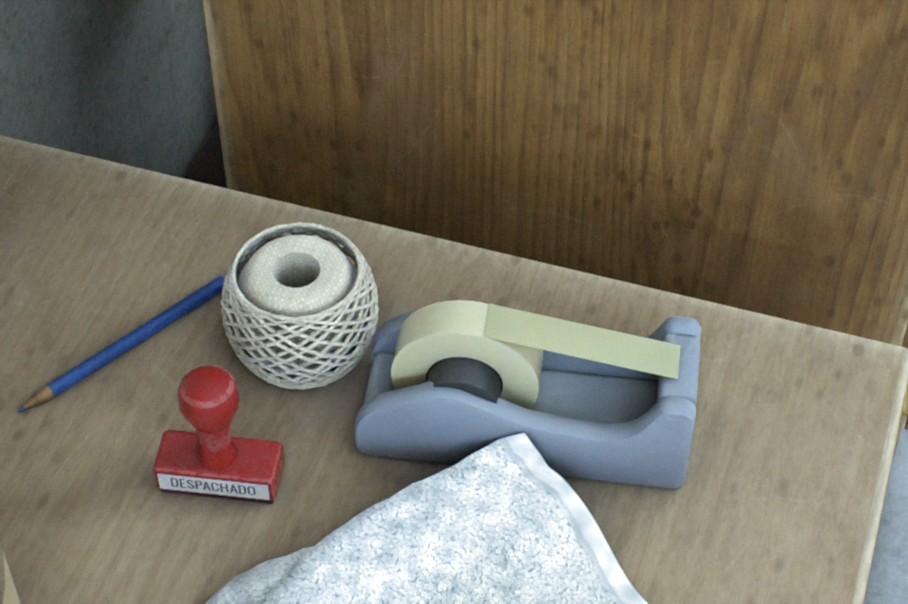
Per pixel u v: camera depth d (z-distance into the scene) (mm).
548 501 835
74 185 994
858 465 873
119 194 990
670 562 837
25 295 943
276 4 1064
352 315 874
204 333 926
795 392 901
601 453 847
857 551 841
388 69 1074
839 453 877
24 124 1304
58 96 1347
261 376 898
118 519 853
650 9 982
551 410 865
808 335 925
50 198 988
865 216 1042
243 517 853
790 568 835
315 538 846
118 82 1444
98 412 893
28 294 943
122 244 966
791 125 1010
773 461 874
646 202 1088
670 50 998
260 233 896
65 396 900
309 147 1144
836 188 1034
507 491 835
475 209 1138
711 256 1104
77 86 1374
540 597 814
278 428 887
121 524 851
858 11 941
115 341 914
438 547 809
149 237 969
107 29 1402
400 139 1114
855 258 1068
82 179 997
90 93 1399
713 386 904
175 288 946
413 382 860
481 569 810
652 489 864
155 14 1483
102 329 928
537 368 847
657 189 1077
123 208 983
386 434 859
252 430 886
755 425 888
